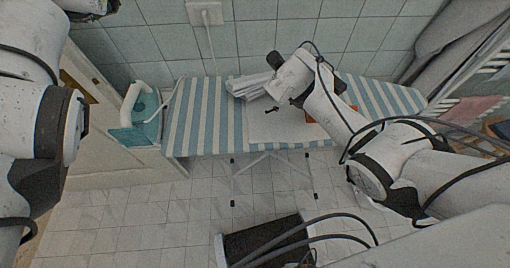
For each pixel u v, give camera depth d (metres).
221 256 1.062
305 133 0.679
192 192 1.434
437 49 0.749
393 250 0.089
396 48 0.856
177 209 1.371
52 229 1.290
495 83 1.119
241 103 0.747
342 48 0.835
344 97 0.768
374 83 0.810
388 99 0.765
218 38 0.749
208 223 1.326
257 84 0.696
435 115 1.191
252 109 0.731
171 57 0.801
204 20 0.656
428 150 0.274
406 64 0.941
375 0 0.675
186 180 1.480
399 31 0.786
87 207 1.368
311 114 0.404
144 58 0.794
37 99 0.156
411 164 0.267
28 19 0.211
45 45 0.218
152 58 0.797
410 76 0.958
